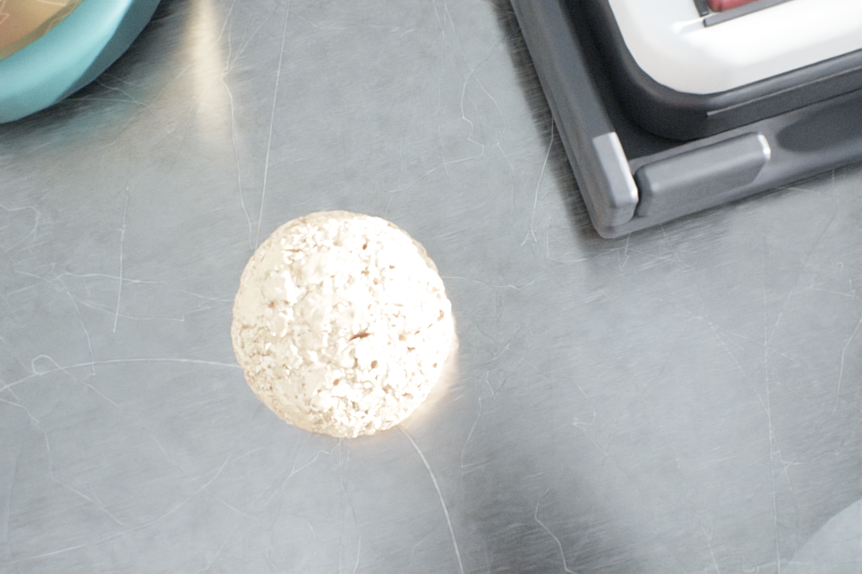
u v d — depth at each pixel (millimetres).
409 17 182
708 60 135
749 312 161
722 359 160
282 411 157
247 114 180
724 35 134
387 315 152
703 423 157
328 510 159
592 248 167
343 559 157
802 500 153
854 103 161
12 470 166
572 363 162
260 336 155
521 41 178
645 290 164
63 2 164
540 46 161
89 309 172
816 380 158
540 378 162
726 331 161
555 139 173
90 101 183
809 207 165
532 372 162
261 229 173
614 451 158
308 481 161
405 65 179
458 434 161
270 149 177
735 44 134
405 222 171
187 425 165
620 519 155
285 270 155
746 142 148
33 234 177
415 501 158
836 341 159
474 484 158
